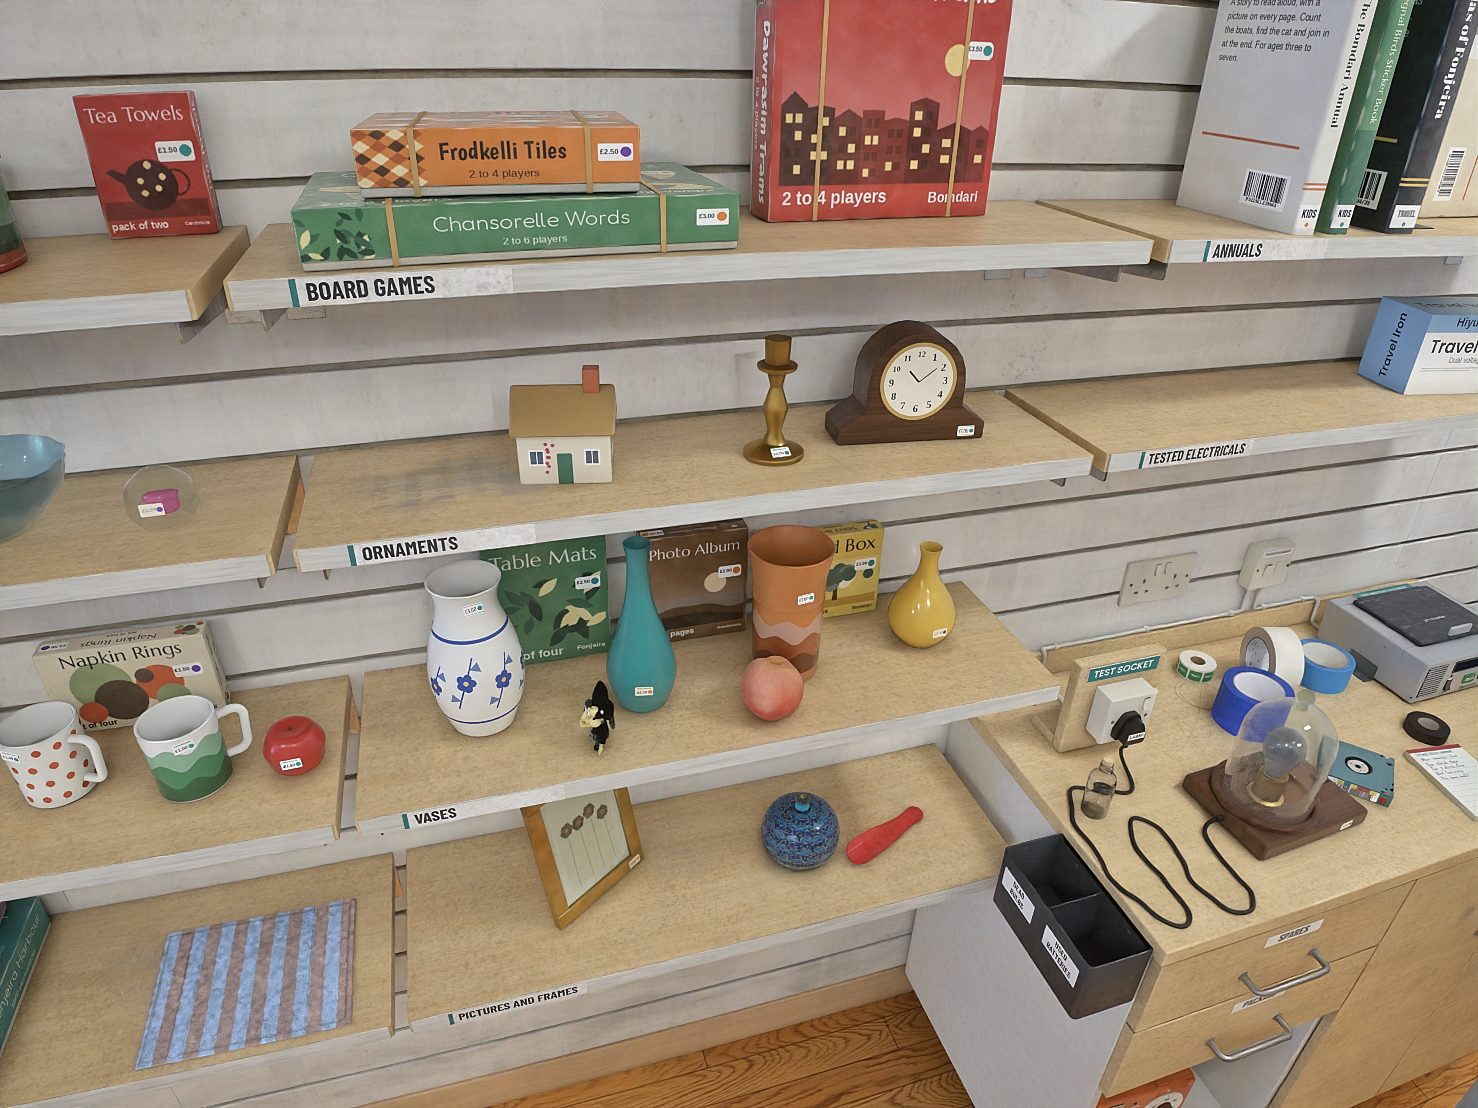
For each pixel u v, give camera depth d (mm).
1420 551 1813
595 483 1006
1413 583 1745
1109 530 1513
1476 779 1379
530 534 931
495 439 1106
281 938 1238
